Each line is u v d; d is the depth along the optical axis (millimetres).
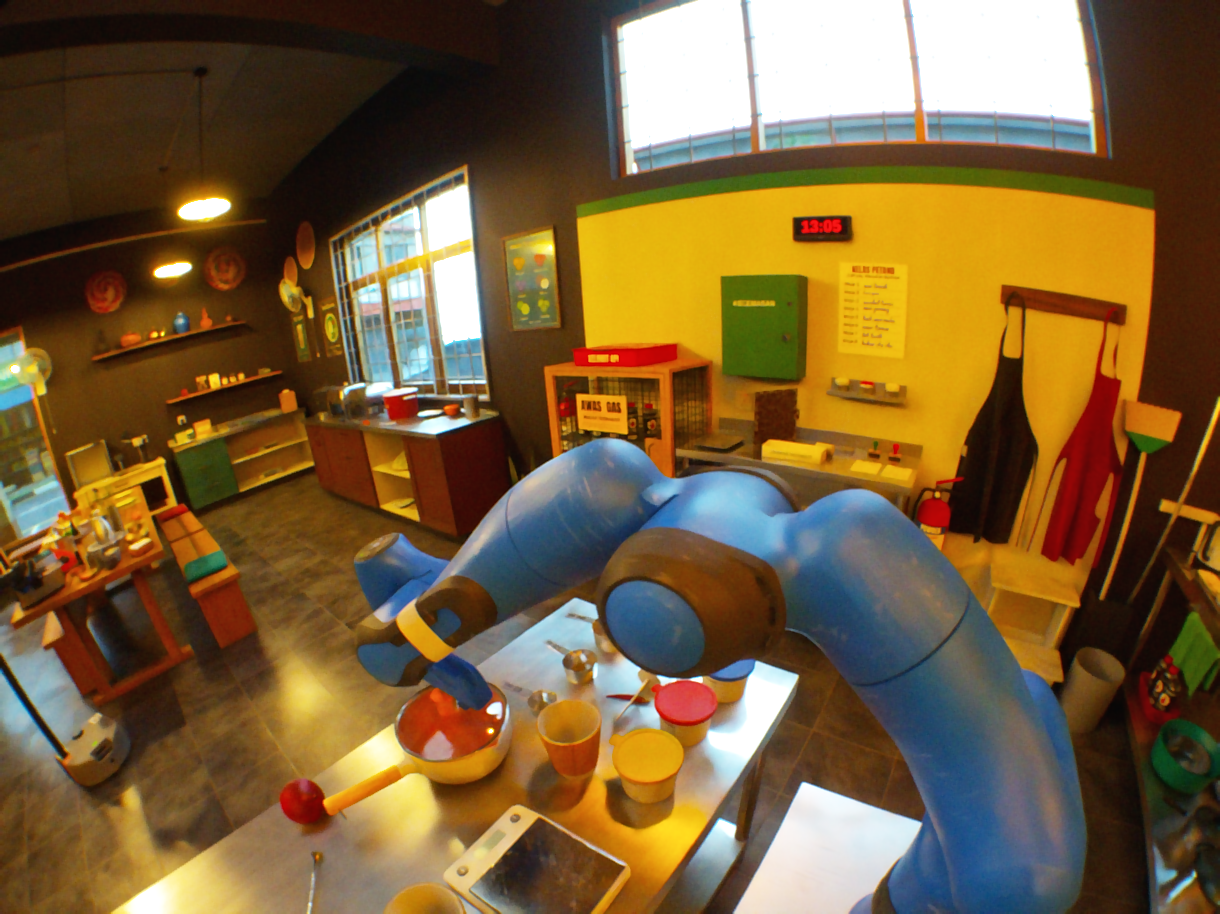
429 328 3685
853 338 1908
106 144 1907
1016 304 1440
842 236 1723
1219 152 649
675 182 2046
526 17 1962
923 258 1598
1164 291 1048
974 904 232
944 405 1792
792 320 1907
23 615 1322
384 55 1803
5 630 2424
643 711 906
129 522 2359
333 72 2344
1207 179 738
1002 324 1517
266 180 3991
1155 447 1252
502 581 425
